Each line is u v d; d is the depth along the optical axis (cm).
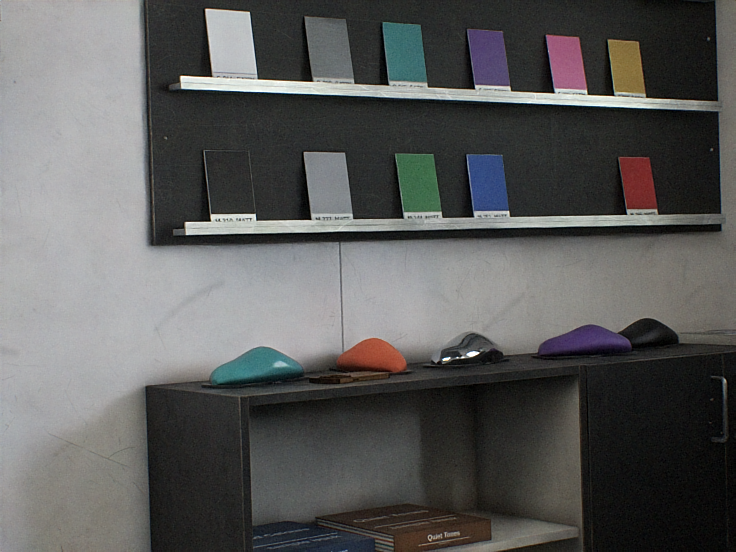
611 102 350.6
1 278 271.9
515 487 323.2
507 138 338.7
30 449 275.0
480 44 333.2
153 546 287.8
